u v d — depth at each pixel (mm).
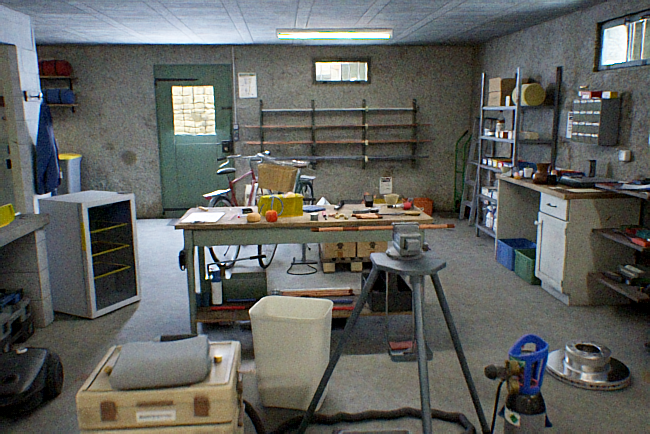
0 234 3281
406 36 6649
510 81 5899
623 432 2613
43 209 4092
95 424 1621
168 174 7728
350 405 2865
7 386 2664
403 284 3916
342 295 3995
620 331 3775
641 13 4229
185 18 5189
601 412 2783
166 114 7579
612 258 4209
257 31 6089
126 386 1586
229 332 3820
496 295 4515
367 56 7657
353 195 8002
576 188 4352
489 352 3468
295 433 2624
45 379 2868
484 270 5208
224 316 3614
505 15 5219
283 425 2625
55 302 4212
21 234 3530
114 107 7544
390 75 7732
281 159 7582
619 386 3012
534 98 5437
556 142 5466
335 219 3513
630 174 4317
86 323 4014
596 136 4465
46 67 7141
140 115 7592
